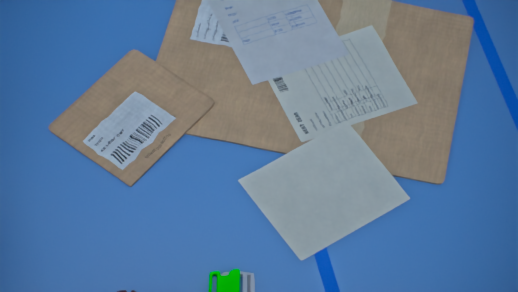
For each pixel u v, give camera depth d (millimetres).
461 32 903
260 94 863
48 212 813
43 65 868
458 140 863
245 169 839
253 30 889
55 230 807
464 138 864
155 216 818
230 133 846
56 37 880
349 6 907
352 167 840
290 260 809
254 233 817
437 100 873
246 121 851
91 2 897
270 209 826
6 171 826
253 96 862
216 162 841
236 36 886
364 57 884
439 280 810
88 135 838
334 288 801
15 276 790
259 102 860
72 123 842
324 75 876
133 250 805
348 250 816
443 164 848
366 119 859
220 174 836
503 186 847
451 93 877
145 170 828
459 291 807
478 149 860
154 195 825
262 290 797
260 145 844
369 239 821
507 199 843
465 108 876
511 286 811
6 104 851
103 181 827
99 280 793
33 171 827
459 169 851
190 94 856
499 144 864
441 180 842
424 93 875
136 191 825
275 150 844
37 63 869
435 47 895
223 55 878
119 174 826
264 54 879
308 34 892
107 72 863
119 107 849
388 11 905
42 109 851
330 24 898
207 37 885
